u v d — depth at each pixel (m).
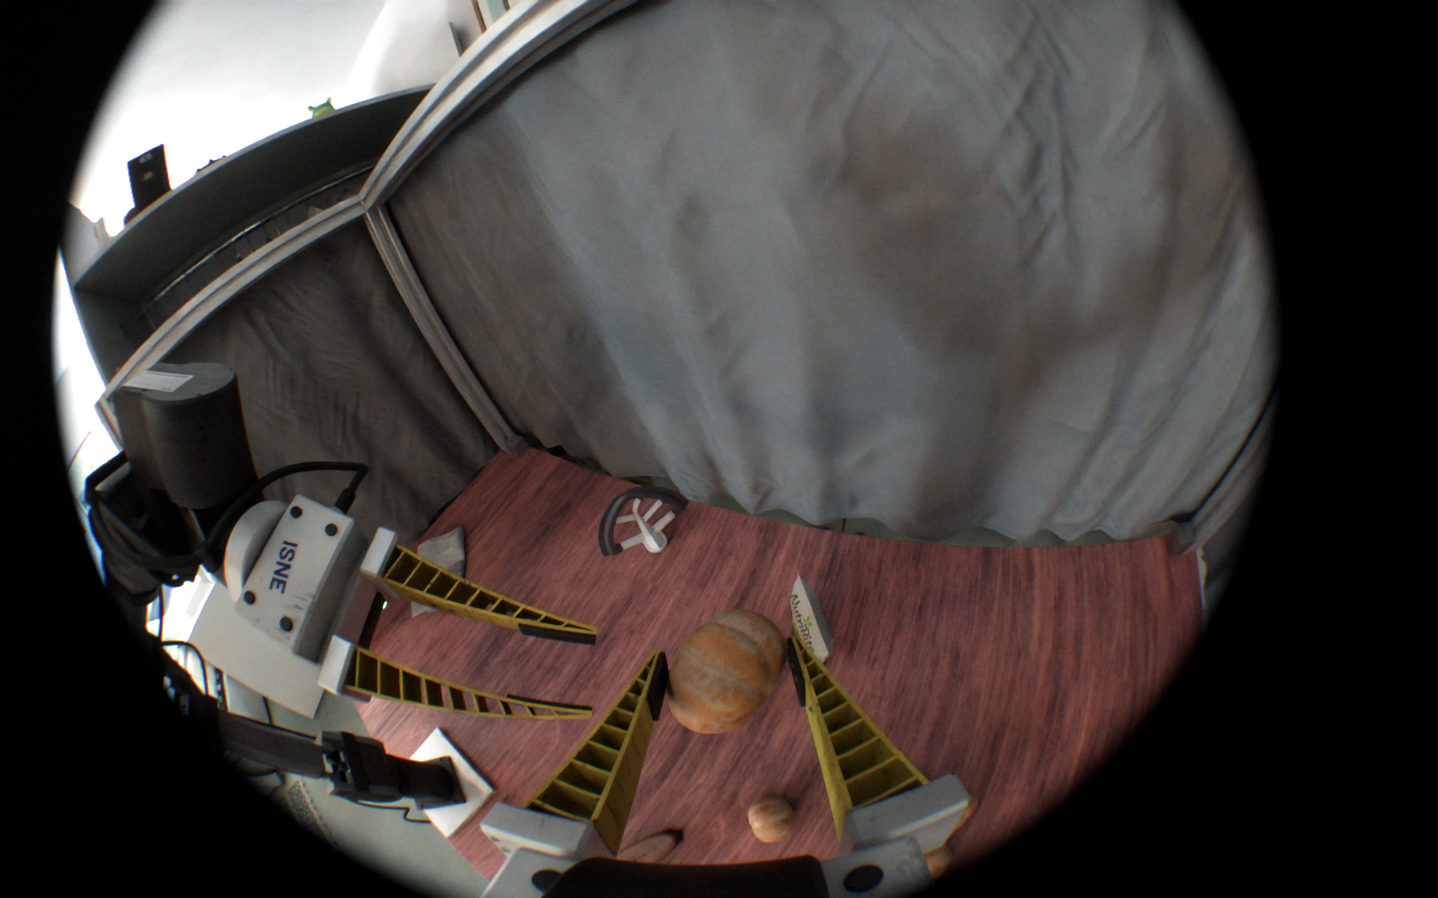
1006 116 0.130
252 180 0.508
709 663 0.098
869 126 0.195
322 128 0.584
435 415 0.690
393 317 0.603
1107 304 0.144
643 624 0.392
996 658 0.186
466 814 0.124
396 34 0.919
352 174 0.823
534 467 0.730
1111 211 0.116
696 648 0.106
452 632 0.407
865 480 0.387
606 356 0.485
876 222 0.232
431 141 0.347
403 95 0.727
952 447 0.276
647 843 0.109
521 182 0.374
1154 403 0.126
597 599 0.440
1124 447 0.162
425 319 0.622
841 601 0.342
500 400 0.774
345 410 0.518
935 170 0.182
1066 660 0.122
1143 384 0.138
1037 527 0.264
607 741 0.068
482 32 0.785
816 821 0.112
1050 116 0.115
